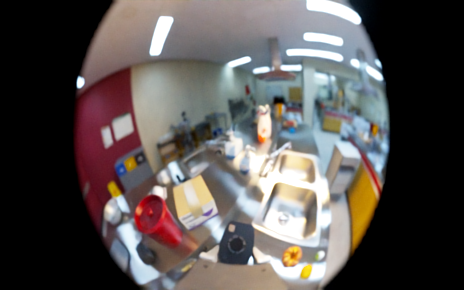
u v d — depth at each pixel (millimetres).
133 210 309
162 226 165
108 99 686
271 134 1059
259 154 758
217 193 477
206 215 321
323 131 2971
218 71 3617
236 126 1971
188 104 2768
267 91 6220
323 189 400
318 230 200
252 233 125
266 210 583
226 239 122
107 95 636
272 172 743
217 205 408
